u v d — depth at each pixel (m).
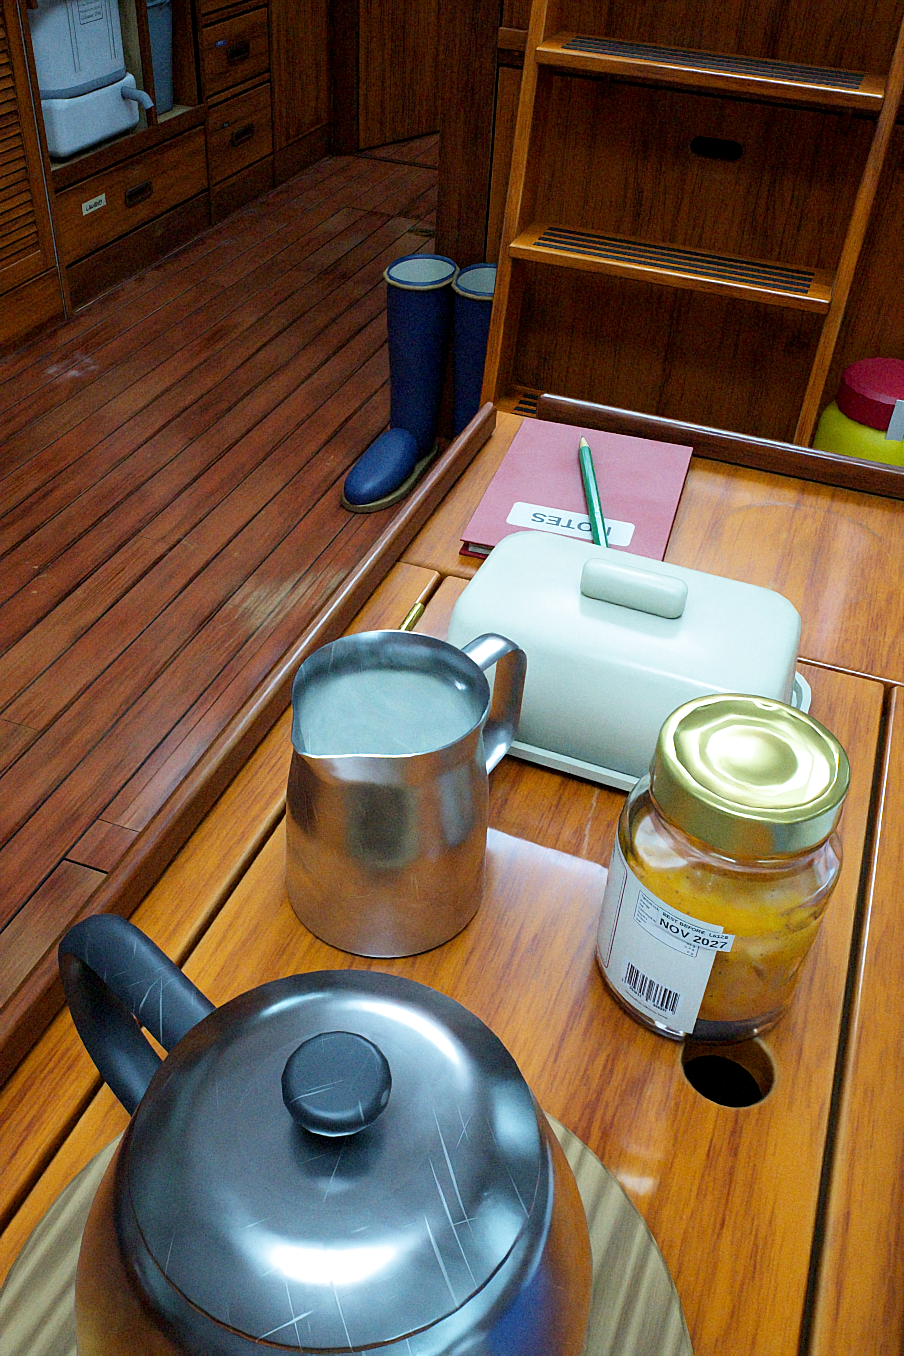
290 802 0.416
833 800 0.356
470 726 0.431
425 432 2.158
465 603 0.505
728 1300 0.345
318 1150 0.239
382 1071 0.238
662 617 0.503
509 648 0.441
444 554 0.640
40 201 2.460
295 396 2.413
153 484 2.117
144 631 1.790
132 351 2.534
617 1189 0.359
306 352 2.578
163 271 2.889
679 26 1.768
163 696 1.675
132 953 0.301
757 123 1.809
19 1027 0.383
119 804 1.509
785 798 0.357
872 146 1.560
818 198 1.840
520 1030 0.412
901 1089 0.402
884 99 1.532
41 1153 0.369
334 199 3.373
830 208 1.843
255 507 2.077
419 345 2.037
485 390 1.867
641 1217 0.354
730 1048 0.425
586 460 0.694
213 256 2.983
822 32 1.711
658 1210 0.365
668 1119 0.389
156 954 0.303
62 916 1.369
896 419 1.797
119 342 2.565
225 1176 0.235
